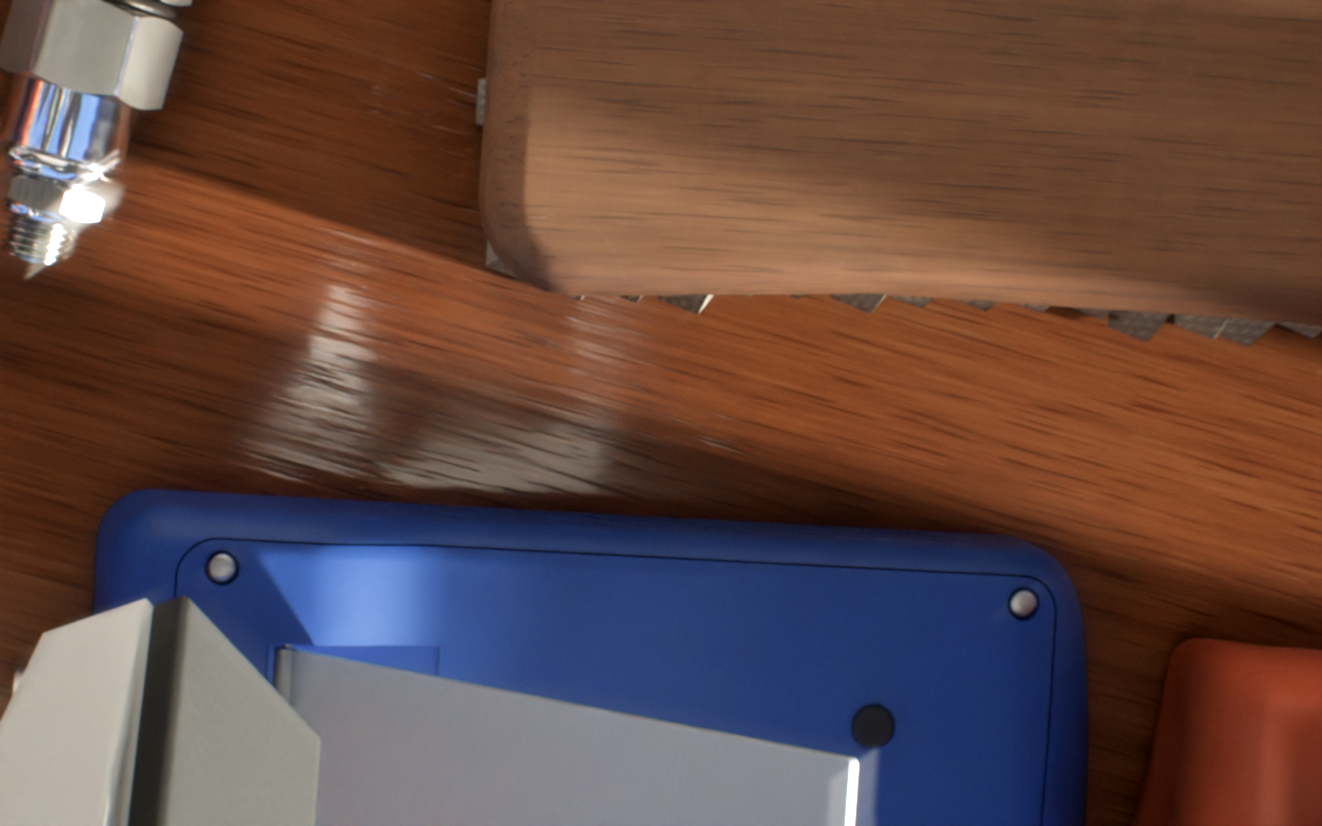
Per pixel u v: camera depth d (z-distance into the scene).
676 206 0.454
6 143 0.477
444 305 0.500
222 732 0.149
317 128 0.496
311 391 0.499
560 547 0.476
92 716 0.147
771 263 0.456
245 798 0.149
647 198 0.454
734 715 0.480
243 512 0.469
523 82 0.452
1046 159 0.458
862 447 0.507
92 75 0.471
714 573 0.478
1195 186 0.461
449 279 0.500
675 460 0.505
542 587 0.476
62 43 0.470
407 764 0.454
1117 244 0.460
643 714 0.478
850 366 0.506
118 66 0.471
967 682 0.483
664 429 0.504
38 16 0.471
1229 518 0.513
